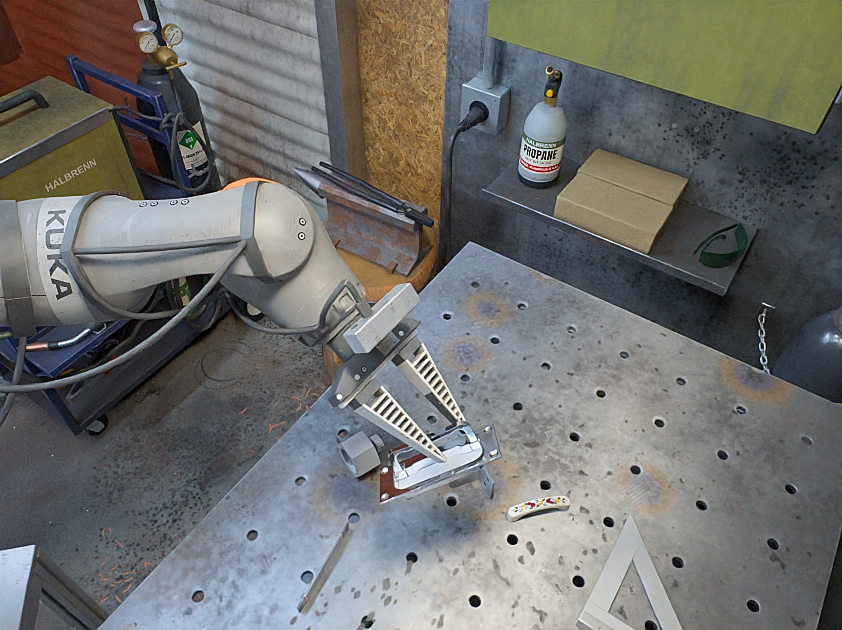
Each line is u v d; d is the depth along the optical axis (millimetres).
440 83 1729
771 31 966
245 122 2284
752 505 945
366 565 882
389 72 1807
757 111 1047
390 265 1747
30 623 1023
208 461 1995
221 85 2215
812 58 957
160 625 829
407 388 1082
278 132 2192
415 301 684
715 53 1030
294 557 889
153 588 860
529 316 1193
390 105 1882
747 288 1576
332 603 848
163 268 634
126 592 1728
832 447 1011
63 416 1854
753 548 902
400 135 1933
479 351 1136
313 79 1938
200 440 2045
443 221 2056
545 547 901
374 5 1696
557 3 1126
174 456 2006
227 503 941
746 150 1373
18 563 1049
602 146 1565
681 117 1410
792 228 1420
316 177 1764
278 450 1001
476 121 1614
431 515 931
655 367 1115
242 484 962
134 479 1953
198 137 1739
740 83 1036
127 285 645
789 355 1432
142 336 2156
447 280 1255
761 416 1049
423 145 1905
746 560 891
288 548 897
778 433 1028
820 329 1362
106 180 1702
